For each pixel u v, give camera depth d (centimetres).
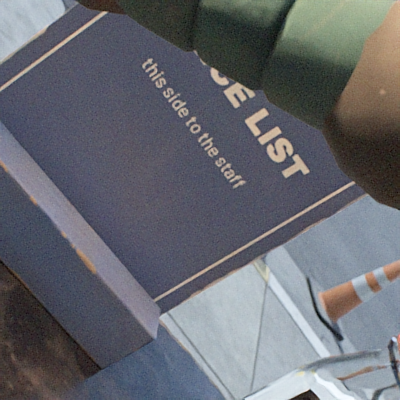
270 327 398.0
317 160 45.7
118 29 43.0
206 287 49.7
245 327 372.9
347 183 46.3
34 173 45.7
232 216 47.5
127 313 47.3
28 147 46.2
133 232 48.3
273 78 8.1
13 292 45.8
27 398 42.5
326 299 473.5
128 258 49.1
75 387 46.3
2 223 45.1
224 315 360.1
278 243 48.2
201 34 8.2
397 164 7.8
